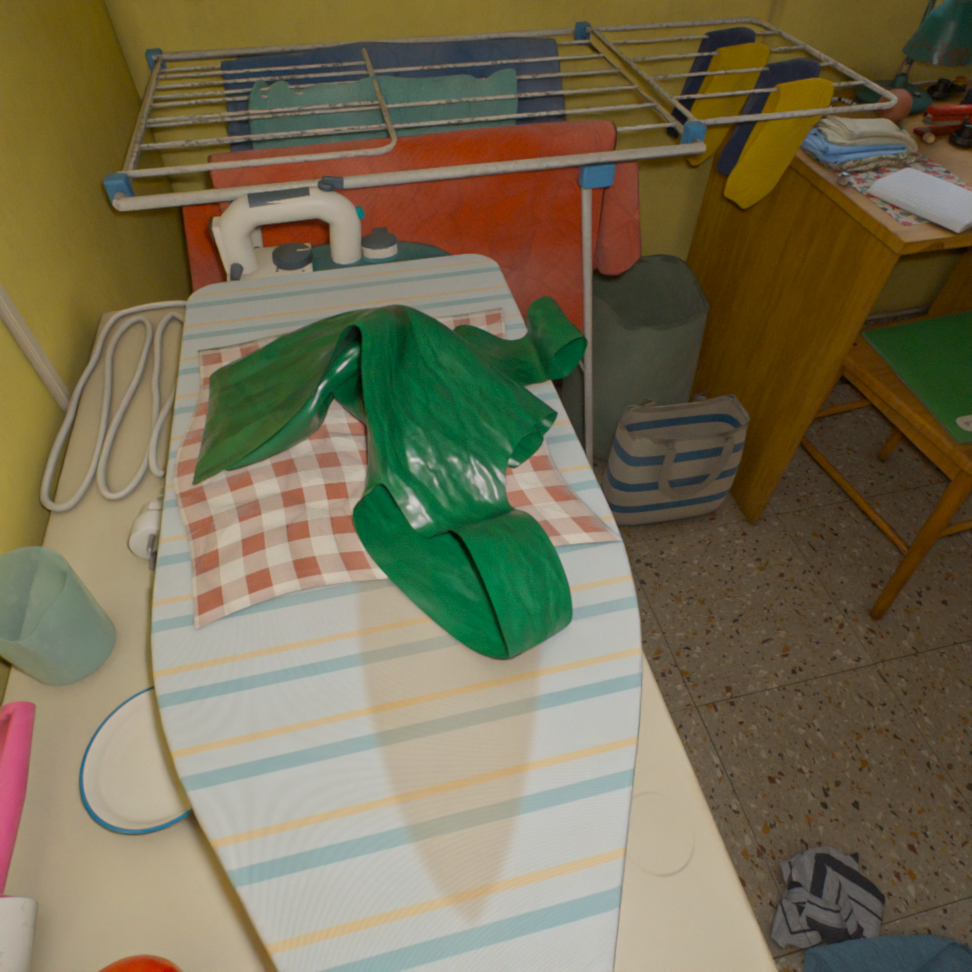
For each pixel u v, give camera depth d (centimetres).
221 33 110.9
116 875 38.9
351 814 31.7
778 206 127.1
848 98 138.6
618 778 32.8
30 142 69.2
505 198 88.8
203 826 31.4
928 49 113.3
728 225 144.5
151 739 43.5
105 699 46.0
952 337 128.3
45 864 39.3
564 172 88.8
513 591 36.2
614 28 114.4
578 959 28.0
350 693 35.6
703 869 39.3
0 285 56.4
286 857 30.4
